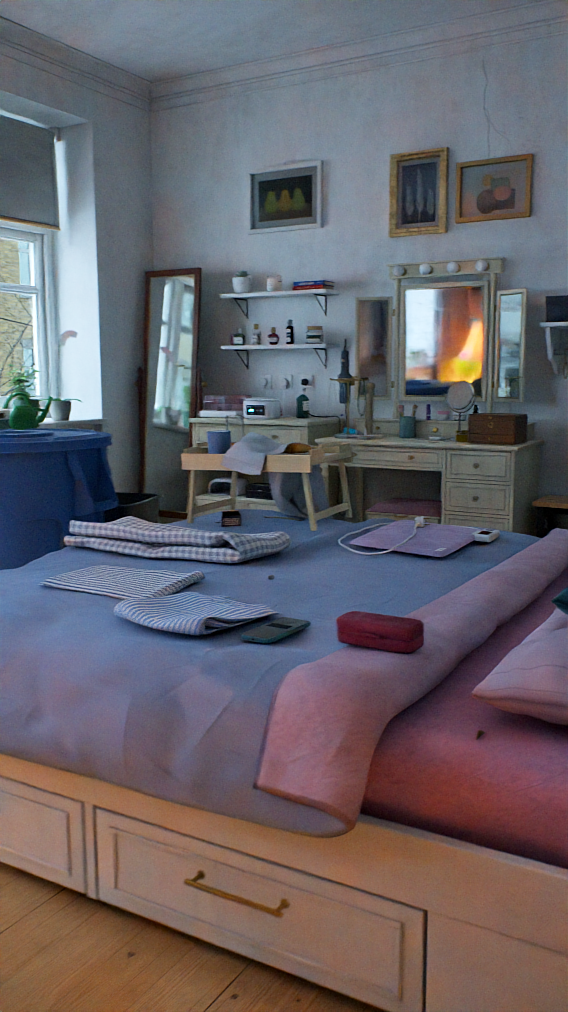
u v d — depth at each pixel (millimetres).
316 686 1444
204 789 1546
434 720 1517
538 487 4287
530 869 1318
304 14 4086
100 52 4562
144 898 1733
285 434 4507
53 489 3052
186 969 1638
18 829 1896
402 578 2235
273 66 4708
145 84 5050
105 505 3126
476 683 1696
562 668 1436
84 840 1804
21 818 1886
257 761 1504
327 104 4615
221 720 1542
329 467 4676
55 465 3043
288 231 4824
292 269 4841
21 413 4323
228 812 1527
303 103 4683
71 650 1776
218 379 5177
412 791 1443
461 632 1766
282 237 4847
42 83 4458
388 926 1459
